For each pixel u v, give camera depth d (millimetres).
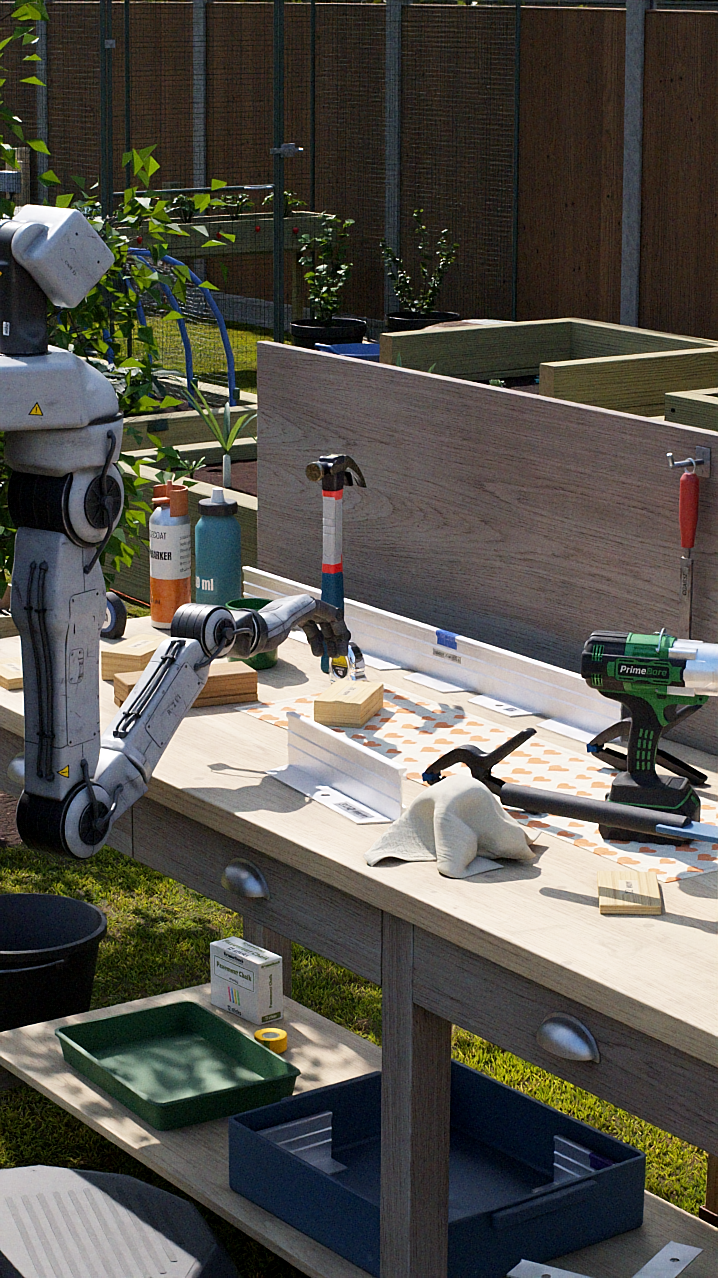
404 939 3170
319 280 12302
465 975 3078
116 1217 3601
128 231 12983
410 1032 3188
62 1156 4389
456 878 3149
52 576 3256
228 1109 4058
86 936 4809
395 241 13745
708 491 3586
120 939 5411
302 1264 3597
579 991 2856
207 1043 4334
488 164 13071
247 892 3410
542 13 12566
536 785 3507
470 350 11752
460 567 4068
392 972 3201
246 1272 3998
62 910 4846
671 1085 2797
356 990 5146
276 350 4400
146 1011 4351
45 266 3166
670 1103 2802
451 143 13289
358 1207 3552
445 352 11675
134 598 8384
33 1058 4275
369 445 4220
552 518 3869
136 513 6373
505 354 11870
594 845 3266
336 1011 5026
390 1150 3260
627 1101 2862
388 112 13635
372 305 14041
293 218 13522
